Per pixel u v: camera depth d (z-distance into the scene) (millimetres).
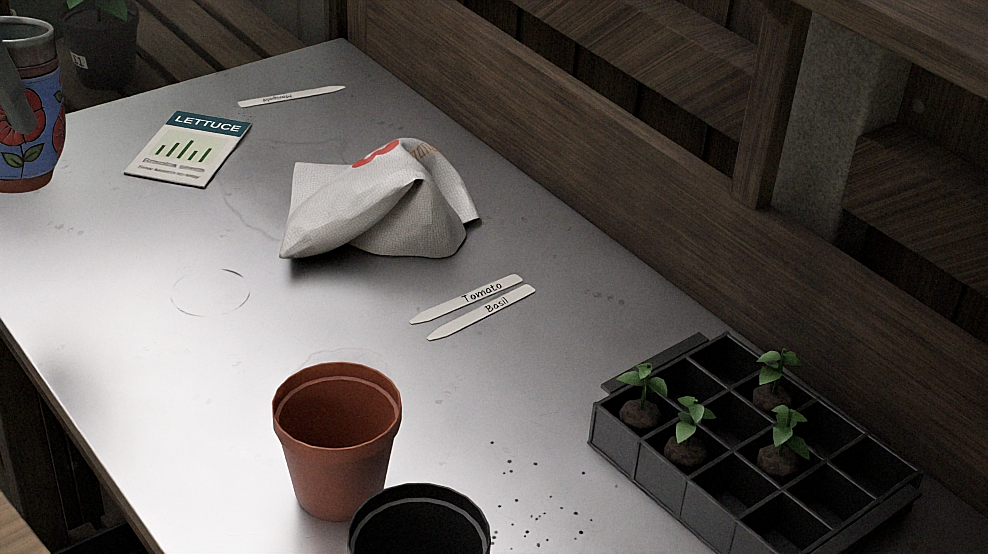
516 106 1283
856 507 935
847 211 1076
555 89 1221
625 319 1130
